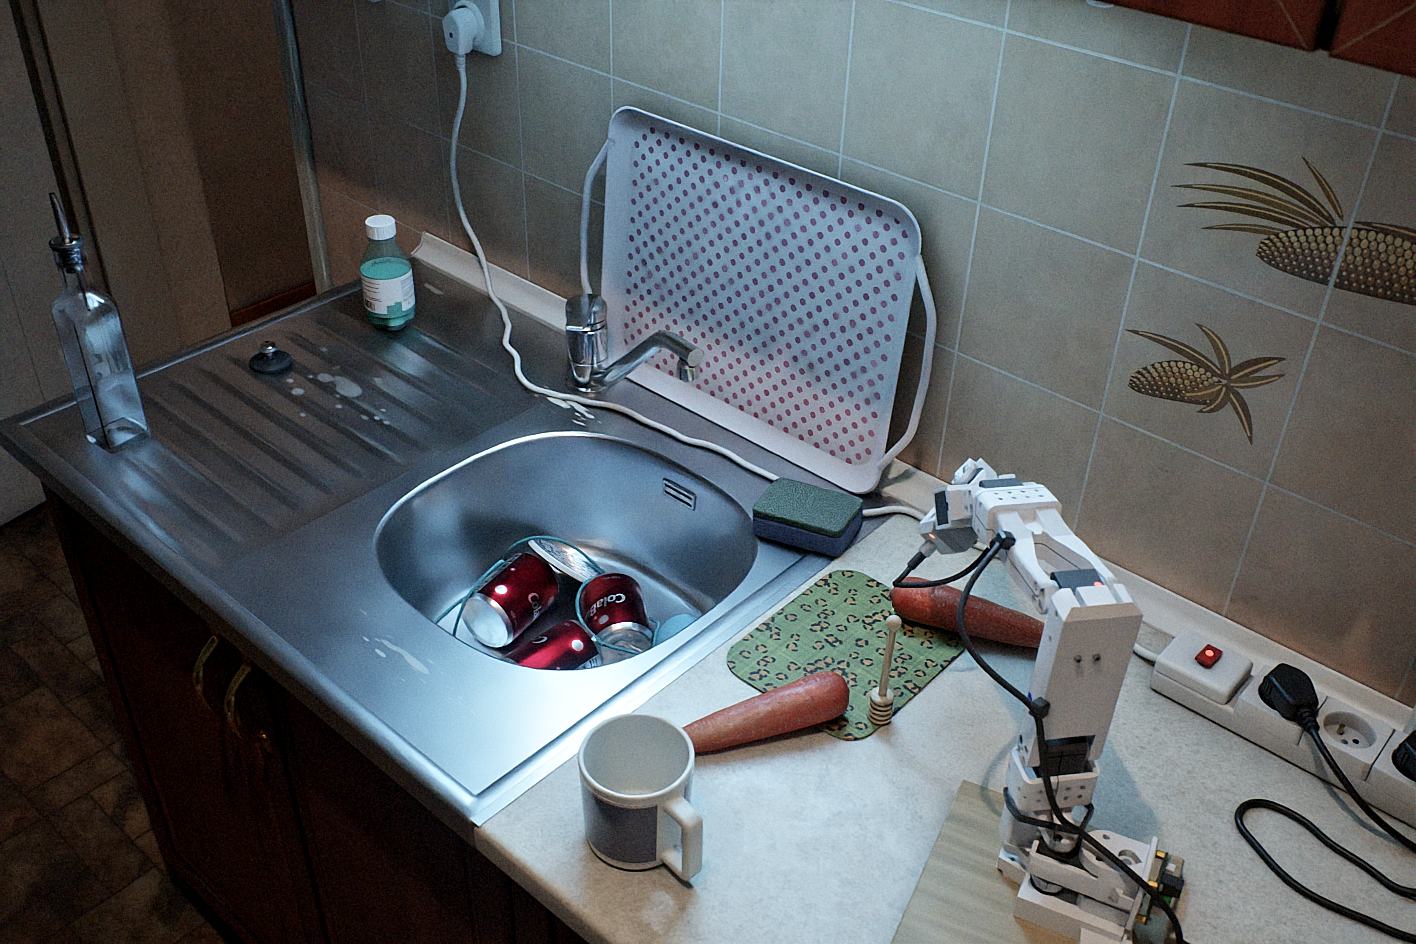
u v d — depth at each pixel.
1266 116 0.981
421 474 1.388
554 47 1.467
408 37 1.635
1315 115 0.957
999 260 1.193
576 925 0.964
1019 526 0.915
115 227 2.627
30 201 2.462
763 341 1.413
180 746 1.597
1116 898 0.887
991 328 1.231
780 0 1.234
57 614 2.445
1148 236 1.086
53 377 2.630
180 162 2.693
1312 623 1.135
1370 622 1.097
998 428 1.275
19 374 2.562
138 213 2.652
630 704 1.119
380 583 1.244
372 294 1.596
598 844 0.976
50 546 2.604
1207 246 1.055
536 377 1.556
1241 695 1.094
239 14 2.967
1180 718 1.125
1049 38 1.071
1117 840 0.903
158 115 2.617
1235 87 0.987
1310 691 1.068
